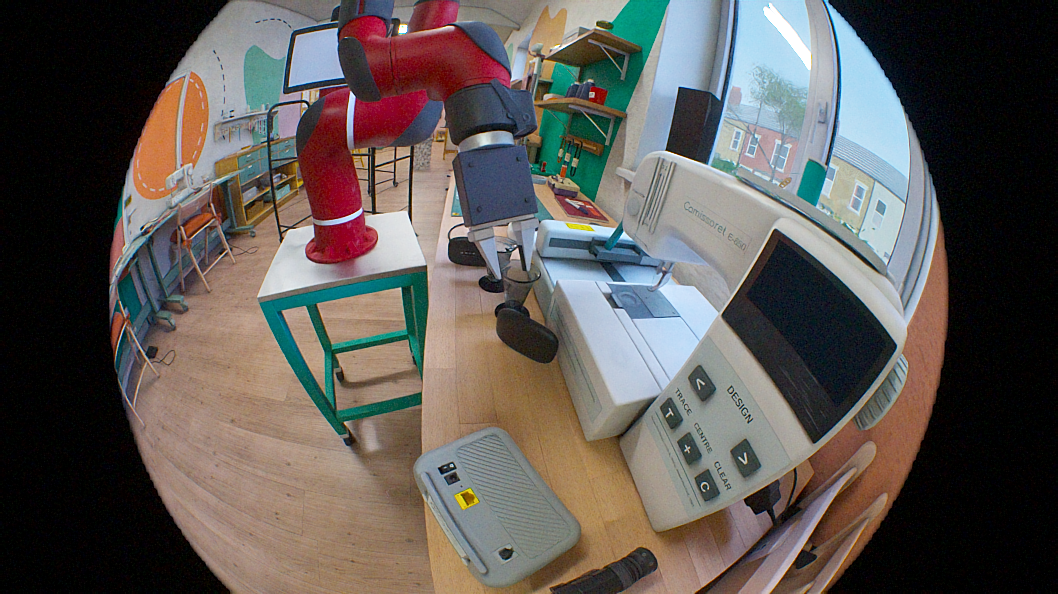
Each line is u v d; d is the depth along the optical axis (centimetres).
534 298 47.8
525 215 32.0
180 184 67.9
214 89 67.8
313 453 70.7
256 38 81.2
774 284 11.9
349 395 97.0
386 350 122.1
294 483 57.5
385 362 116.4
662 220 25.6
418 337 68.9
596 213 92.3
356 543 50.4
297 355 51.1
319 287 46.3
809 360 9.0
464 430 26.5
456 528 15.1
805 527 8.7
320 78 31.9
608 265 48.1
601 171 105.2
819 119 29.0
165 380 43.2
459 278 48.7
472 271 51.2
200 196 83.8
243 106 130.7
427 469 19.2
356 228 56.0
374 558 48.4
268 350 97.9
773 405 10.7
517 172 29.3
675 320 34.2
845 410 6.0
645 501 20.3
